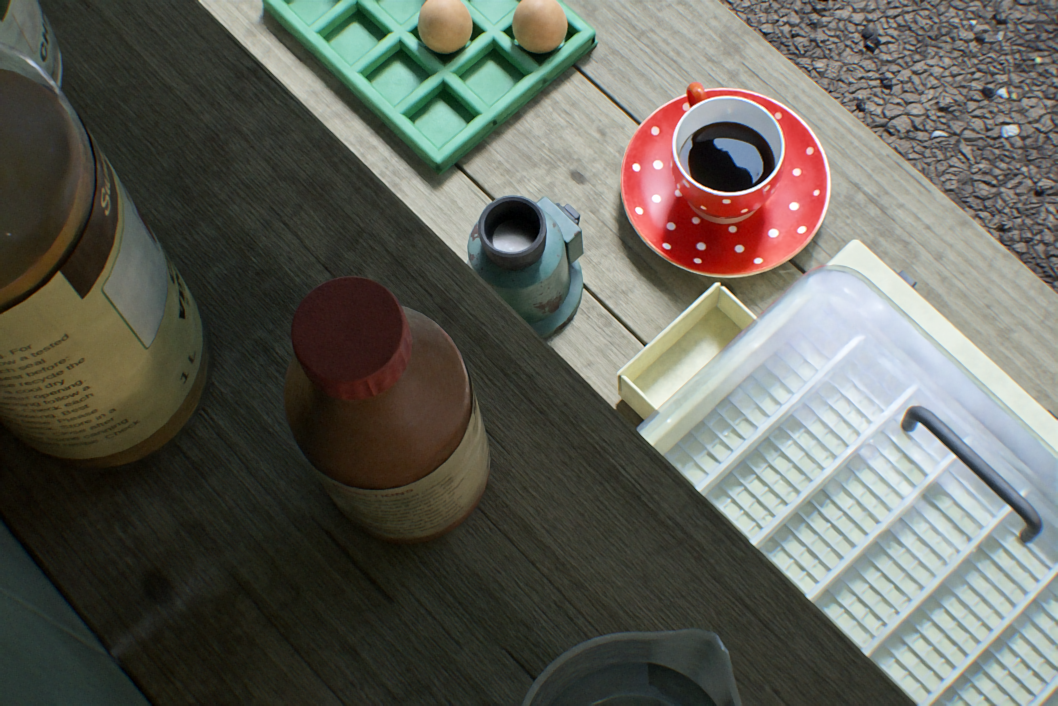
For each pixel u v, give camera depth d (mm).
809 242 1260
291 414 543
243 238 675
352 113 1333
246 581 622
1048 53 2269
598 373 1234
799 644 596
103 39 717
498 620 609
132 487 639
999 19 2287
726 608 604
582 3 1354
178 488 638
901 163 1278
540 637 605
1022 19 2292
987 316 1226
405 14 1359
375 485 546
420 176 1307
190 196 685
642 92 1319
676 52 1330
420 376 527
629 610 606
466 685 601
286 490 634
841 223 1264
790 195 1262
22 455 648
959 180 2207
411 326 537
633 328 1245
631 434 632
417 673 604
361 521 599
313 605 616
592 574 613
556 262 1187
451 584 615
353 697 602
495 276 1185
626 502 622
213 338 660
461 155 1307
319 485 634
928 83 2265
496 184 1299
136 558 628
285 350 656
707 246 1251
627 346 1240
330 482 560
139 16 720
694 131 1247
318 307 503
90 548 631
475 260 1192
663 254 1240
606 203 1285
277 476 636
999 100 2247
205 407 649
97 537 633
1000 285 1234
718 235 1256
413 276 663
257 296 665
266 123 695
